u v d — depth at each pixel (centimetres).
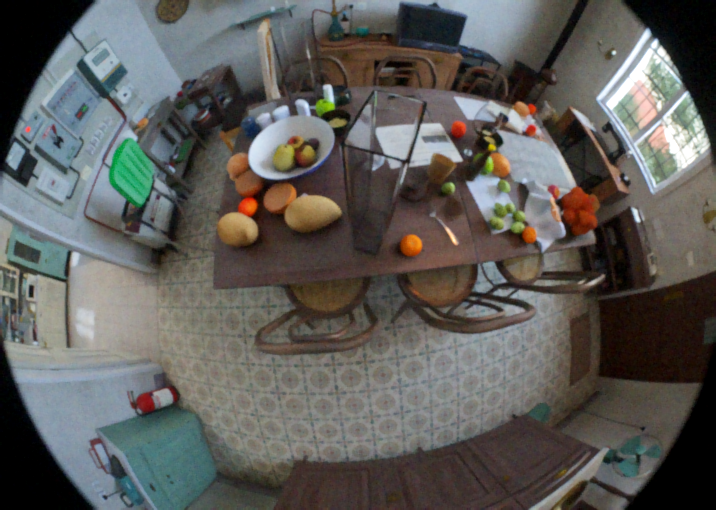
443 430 105.9
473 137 71.7
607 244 96.8
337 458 101.0
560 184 66.8
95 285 127.7
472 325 43.9
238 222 51.3
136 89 69.3
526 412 103.8
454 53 118.8
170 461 50.7
